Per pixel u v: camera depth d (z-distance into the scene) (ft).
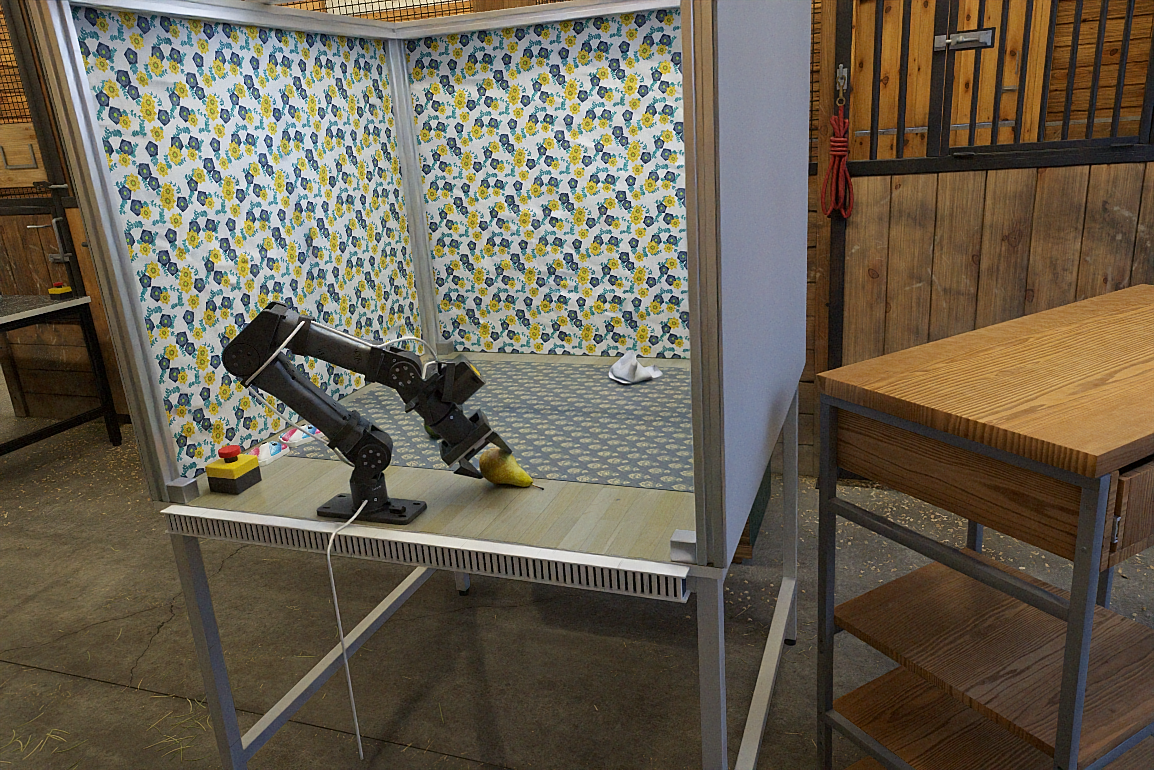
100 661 8.400
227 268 5.826
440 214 7.909
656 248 7.274
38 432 13.117
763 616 8.295
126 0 4.872
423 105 7.637
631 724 6.968
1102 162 8.864
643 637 8.098
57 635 8.913
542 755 6.704
